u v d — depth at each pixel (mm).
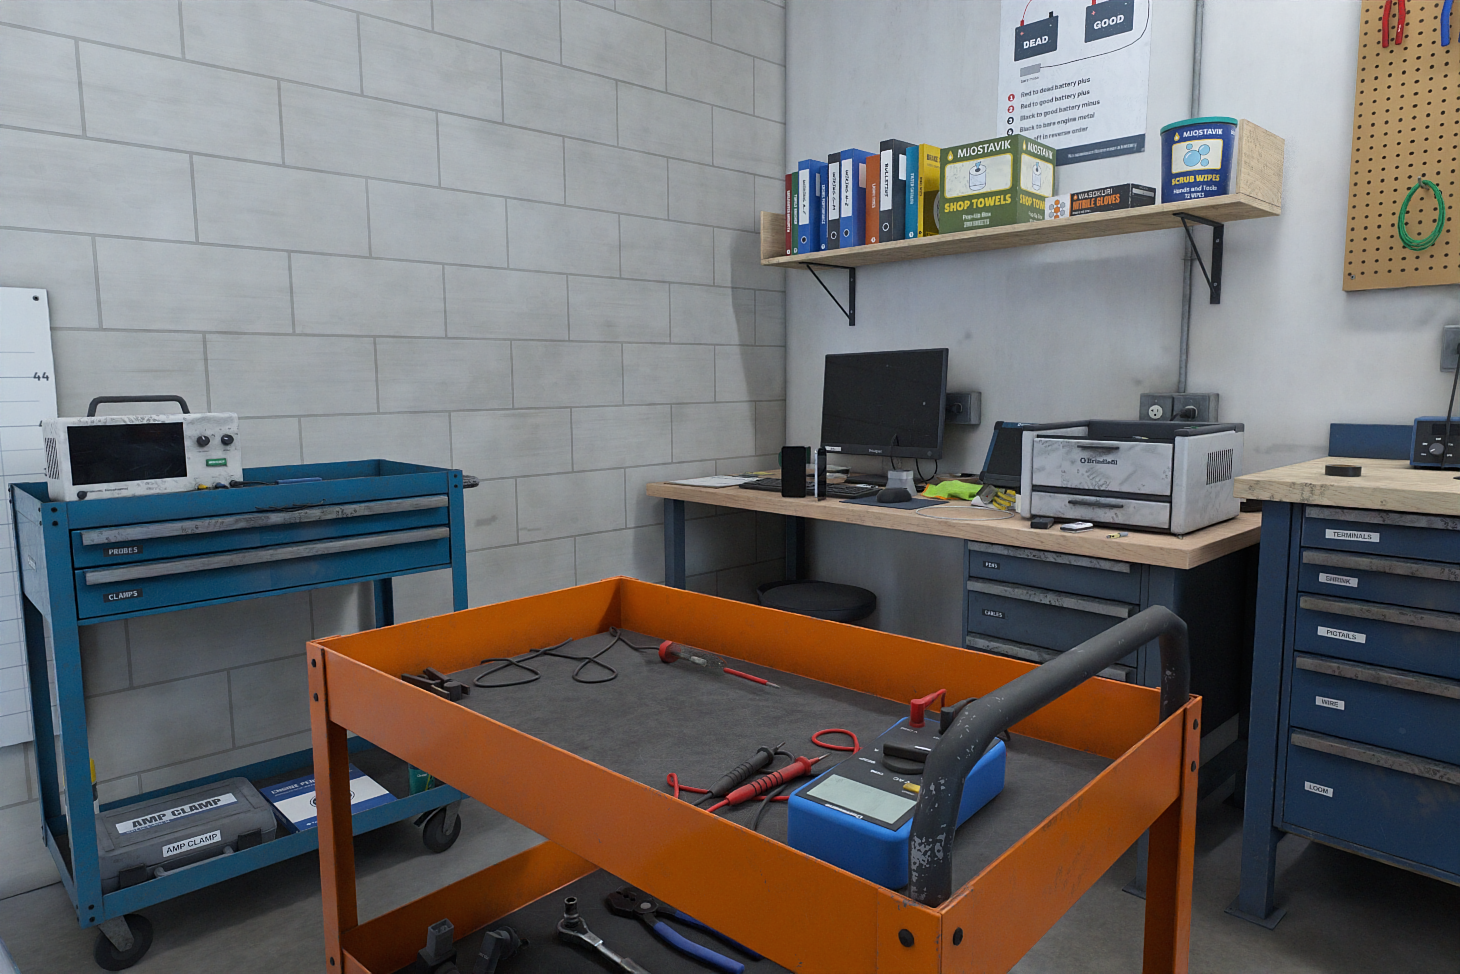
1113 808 631
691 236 3160
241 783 2042
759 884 537
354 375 2418
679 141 3093
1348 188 2177
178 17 2087
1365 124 2111
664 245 3084
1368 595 1696
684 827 577
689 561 3270
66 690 1623
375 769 2331
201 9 2117
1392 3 2057
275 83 2235
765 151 3367
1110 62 2551
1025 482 2183
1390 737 1690
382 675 838
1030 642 2126
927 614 3153
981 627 2217
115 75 2016
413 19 2451
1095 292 2637
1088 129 2611
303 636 2382
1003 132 2799
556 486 2869
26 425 1944
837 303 3214
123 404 2073
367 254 2417
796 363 3491
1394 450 2137
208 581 1765
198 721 2229
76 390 2012
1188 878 764
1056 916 570
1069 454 2101
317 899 1986
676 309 3140
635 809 609
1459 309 2047
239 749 2297
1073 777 764
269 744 2345
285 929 1878
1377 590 1686
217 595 1778
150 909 1954
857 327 3266
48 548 1589
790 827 638
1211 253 2406
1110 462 2036
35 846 2026
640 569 3122
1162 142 2265
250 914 1933
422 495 2240
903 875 595
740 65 3252
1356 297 2184
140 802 1959
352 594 2460
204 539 1755
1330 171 2200
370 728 864
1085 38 2595
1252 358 2357
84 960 1783
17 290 1916
